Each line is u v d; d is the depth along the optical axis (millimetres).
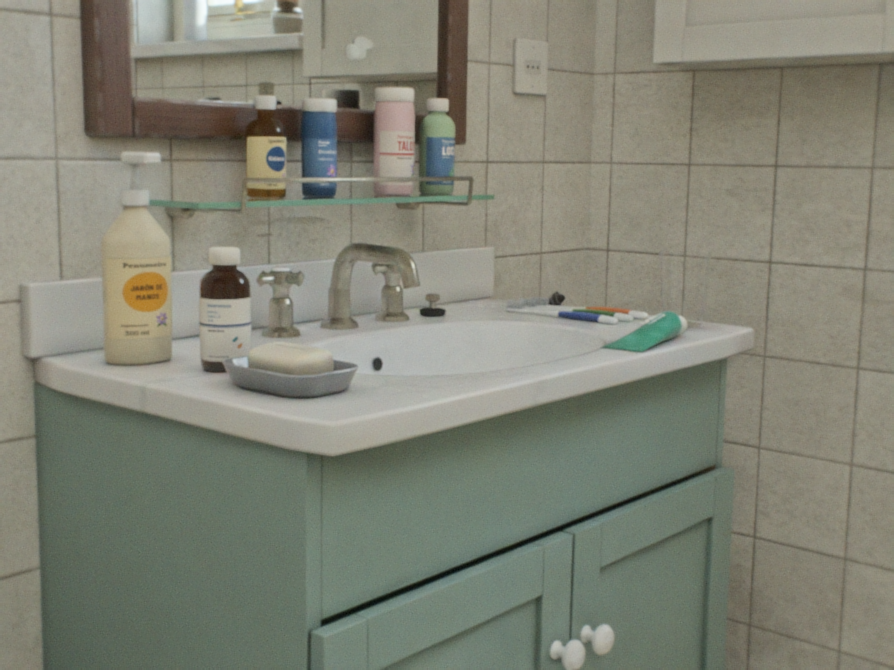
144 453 1186
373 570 1115
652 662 1526
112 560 1242
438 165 1646
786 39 1677
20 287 1278
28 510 1319
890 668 1835
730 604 1999
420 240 1763
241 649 1119
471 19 1795
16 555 1314
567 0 1975
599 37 2044
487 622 1243
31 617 1337
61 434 1280
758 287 1905
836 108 1794
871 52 1604
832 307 1830
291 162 1553
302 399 1093
